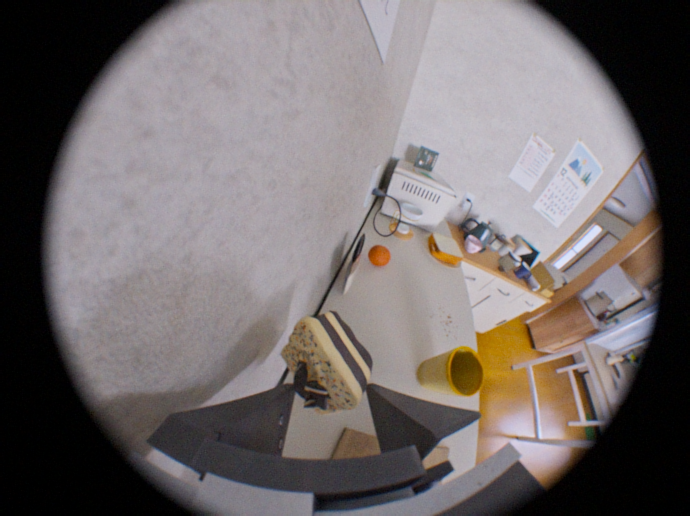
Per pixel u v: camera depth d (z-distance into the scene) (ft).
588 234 3.708
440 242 1.560
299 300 0.567
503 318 2.712
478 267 2.015
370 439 0.412
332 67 0.169
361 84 0.295
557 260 6.209
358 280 1.192
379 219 1.936
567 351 1.276
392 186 1.704
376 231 1.701
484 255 2.237
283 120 0.164
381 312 1.023
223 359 0.194
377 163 1.190
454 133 1.776
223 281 0.178
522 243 1.832
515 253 1.879
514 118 1.134
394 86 0.615
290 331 0.571
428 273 1.393
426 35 0.786
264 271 0.282
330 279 1.096
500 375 2.558
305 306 0.682
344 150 0.430
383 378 0.695
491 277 2.066
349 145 0.449
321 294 0.965
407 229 1.802
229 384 0.212
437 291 1.246
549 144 1.026
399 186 1.673
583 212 1.146
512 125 1.222
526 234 2.197
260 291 0.286
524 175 1.594
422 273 1.378
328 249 0.733
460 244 2.284
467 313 1.108
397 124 1.510
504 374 2.561
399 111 1.238
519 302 2.128
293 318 0.561
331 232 0.674
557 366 2.322
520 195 1.843
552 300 2.898
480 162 1.889
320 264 0.690
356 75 0.248
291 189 0.272
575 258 4.549
